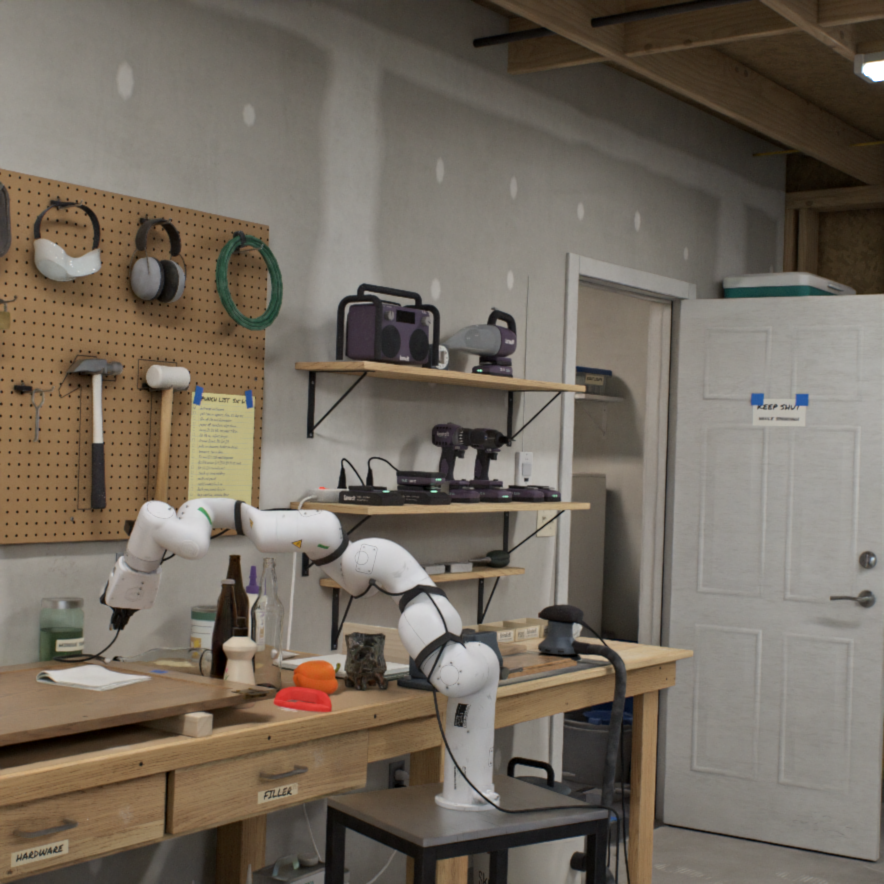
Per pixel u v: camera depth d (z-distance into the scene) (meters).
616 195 5.120
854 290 5.977
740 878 4.842
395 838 2.605
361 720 2.848
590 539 6.623
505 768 4.626
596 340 6.881
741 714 5.344
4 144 3.024
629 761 6.183
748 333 5.371
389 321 3.737
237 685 2.725
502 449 4.569
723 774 5.376
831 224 6.343
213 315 3.493
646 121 5.286
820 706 5.190
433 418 4.268
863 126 5.823
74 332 3.153
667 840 5.291
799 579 5.242
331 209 3.873
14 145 3.044
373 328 3.708
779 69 5.021
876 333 5.122
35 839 2.252
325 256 3.858
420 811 2.717
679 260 5.525
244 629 2.809
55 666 2.890
